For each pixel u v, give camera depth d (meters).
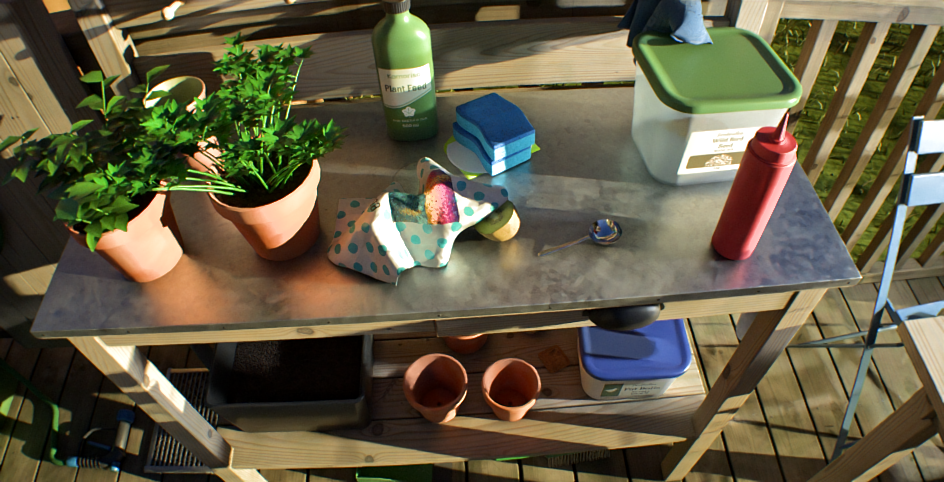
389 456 1.130
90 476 1.370
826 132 1.127
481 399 1.201
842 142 2.116
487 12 0.892
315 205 0.704
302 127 0.572
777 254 0.705
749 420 1.426
